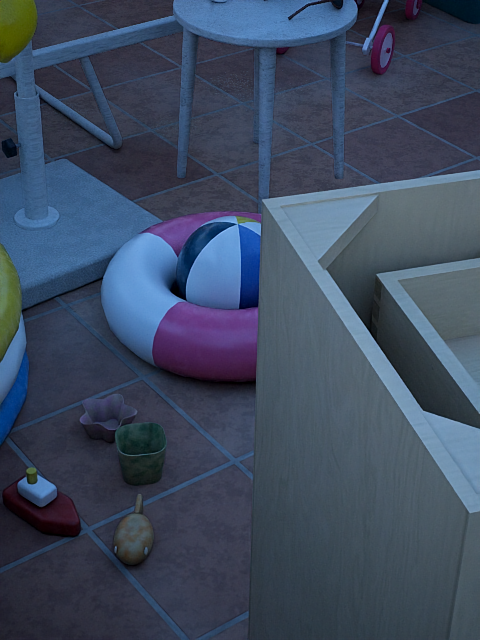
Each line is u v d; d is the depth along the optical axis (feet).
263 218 3.948
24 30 3.644
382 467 3.260
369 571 3.488
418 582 3.139
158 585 6.469
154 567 6.574
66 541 6.720
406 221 4.086
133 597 6.398
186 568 6.572
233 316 7.711
